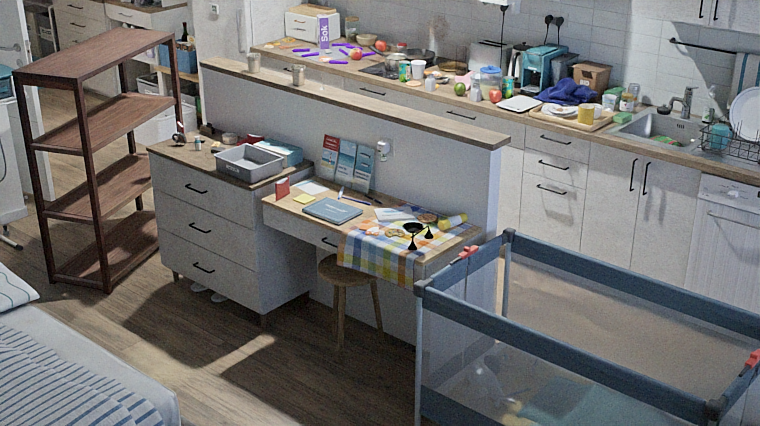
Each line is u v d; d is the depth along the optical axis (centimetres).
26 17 837.4
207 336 468.1
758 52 461.9
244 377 436.8
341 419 408.7
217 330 473.1
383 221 410.5
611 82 520.0
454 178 407.1
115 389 336.2
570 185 491.5
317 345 460.8
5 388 333.2
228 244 463.0
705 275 456.4
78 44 507.3
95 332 471.5
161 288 511.1
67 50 496.7
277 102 466.4
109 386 338.9
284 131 470.3
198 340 464.9
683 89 493.8
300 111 457.5
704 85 485.6
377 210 418.3
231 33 622.3
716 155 443.3
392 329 467.0
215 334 469.8
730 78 475.4
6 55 576.6
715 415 292.0
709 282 456.2
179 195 476.8
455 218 404.7
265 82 467.0
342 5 632.4
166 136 691.6
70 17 791.3
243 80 477.9
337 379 435.3
